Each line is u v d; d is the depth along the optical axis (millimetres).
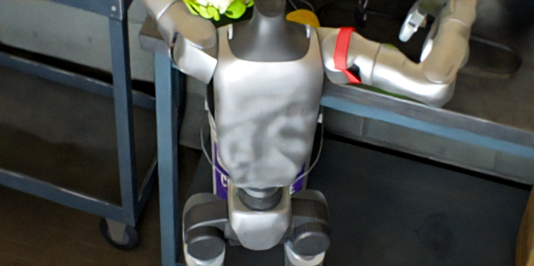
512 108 2017
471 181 2859
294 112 1795
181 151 3158
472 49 2131
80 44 3032
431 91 1726
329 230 2092
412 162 2896
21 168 2833
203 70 1761
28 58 3131
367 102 2047
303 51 1741
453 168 2915
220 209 2042
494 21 2197
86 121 2969
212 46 1756
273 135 1829
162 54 2125
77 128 2948
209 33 1757
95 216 2967
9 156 2861
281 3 1724
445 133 2106
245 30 1746
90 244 2897
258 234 2010
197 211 2053
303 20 2052
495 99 2032
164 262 2624
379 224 2736
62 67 3113
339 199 2788
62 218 2955
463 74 2077
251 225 1994
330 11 2189
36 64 3056
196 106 3053
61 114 2982
